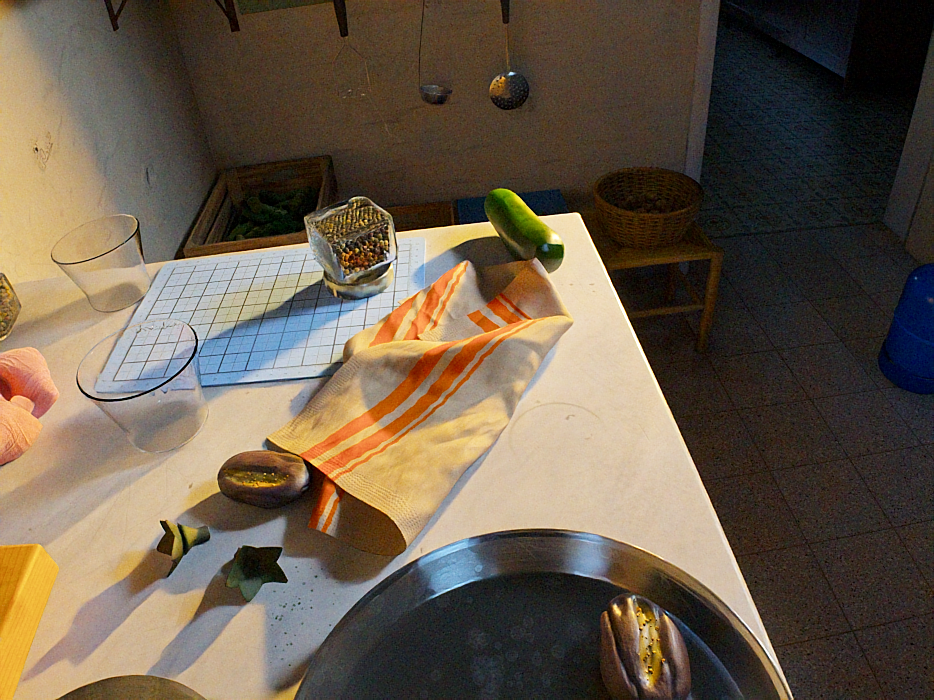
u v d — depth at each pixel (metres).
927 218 2.032
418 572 0.379
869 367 1.740
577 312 0.603
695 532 0.412
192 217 1.590
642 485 0.445
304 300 0.648
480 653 0.358
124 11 1.273
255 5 1.533
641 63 1.727
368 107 1.740
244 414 0.529
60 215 1.001
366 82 1.698
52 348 0.623
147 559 0.424
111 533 0.442
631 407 0.504
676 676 0.318
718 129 3.106
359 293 0.636
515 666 0.351
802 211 2.434
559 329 0.546
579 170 1.909
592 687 0.338
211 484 0.473
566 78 1.738
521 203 0.689
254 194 1.728
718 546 0.402
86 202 1.087
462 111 1.771
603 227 1.771
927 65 1.962
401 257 0.697
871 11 3.065
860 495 1.419
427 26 1.625
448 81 1.717
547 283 0.603
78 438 0.520
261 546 0.428
